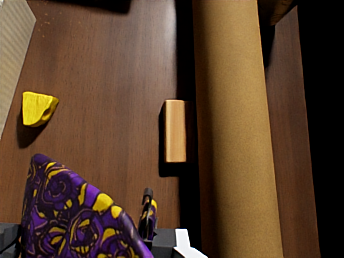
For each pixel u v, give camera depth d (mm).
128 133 283
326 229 1152
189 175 290
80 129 271
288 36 376
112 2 314
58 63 280
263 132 234
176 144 275
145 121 291
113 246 71
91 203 77
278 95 347
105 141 275
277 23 376
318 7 823
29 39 275
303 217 316
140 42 311
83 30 296
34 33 281
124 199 266
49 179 86
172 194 280
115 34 305
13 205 240
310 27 795
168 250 83
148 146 285
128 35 309
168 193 280
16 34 245
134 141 283
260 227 210
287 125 340
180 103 287
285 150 331
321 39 795
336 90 1354
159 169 283
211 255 222
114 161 272
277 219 224
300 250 305
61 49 284
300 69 368
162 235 91
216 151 232
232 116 231
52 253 85
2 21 218
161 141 291
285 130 337
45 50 280
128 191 269
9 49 237
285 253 299
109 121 280
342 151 1274
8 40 233
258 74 247
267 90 344
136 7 321
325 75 768
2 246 87
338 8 1498
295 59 369
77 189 81
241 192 215
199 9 277
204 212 237
